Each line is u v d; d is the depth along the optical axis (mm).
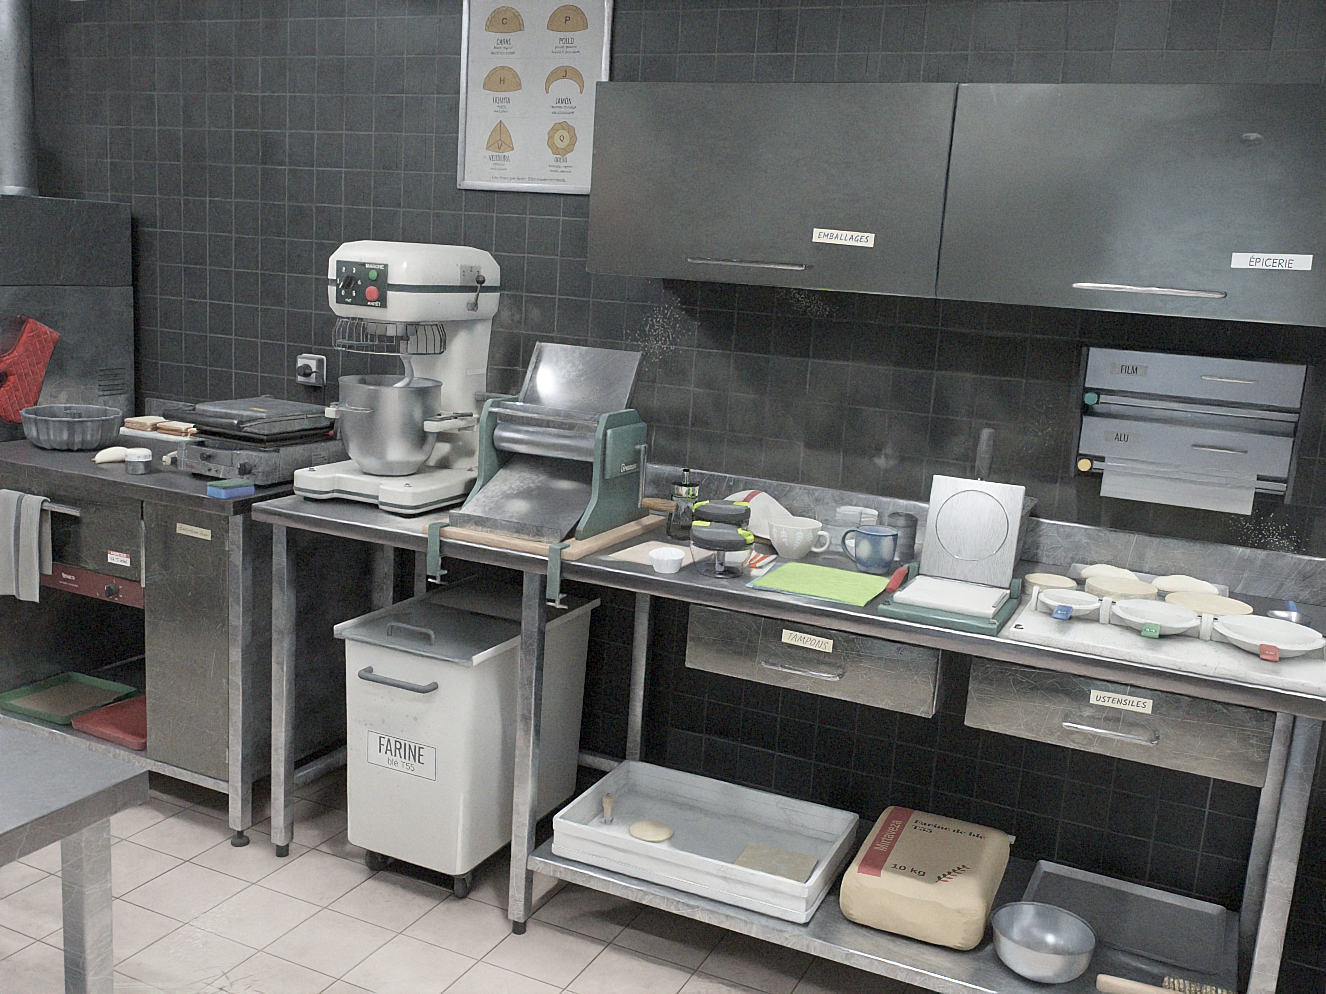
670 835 2903
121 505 3164
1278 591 2655
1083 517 2824
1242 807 2770
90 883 1467
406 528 2794
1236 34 2556
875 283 2583
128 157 3875
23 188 3710
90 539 3230
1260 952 2168
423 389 2948
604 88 2776
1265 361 2510
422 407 2956
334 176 3557
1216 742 2122
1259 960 2171
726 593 2456
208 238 3786
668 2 3060
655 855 2695
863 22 2869
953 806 3053
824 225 2611
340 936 2801
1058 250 2423
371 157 3494
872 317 2961
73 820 1394
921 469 2964
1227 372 2521
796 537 2708
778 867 2789
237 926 2814
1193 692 2114
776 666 2401
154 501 3071
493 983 2660
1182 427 2612
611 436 2714
